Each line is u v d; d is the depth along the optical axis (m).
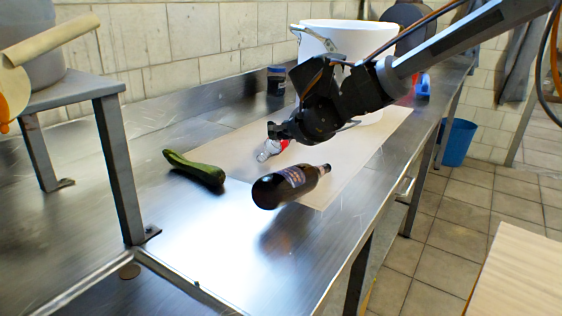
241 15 1.095
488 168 2.695
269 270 0.470
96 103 0.401
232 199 0.626
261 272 0.467
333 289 0.467
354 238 0.538
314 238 0.535
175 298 0.417
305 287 0.446
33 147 0.578
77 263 0.468
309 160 0.778
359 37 0.862
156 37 0.847
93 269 0.459
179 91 0.942
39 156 0.591
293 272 0.469
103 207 0.588
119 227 0.541
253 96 1.230
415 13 1.614
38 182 0.622
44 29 0.355
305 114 0.517
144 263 0.466
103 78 0.418
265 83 1.297
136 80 0.832
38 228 0.531
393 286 1.568
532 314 0.387
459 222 2.032
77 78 0.414
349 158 0.795
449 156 2.653
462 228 1.980
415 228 1.966
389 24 1.019
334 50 0.886
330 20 1.103
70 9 0.661
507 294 0.413
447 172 2.608
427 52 0.363
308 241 0.528
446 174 2.578
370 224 0.575
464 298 1.516
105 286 0.429
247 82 1.198
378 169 0.753
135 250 0.475
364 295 1.270
